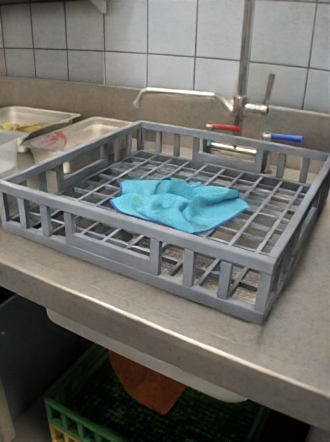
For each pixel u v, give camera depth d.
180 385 1.188
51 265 0.687
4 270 0.673
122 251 0.639
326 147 0.993
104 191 1.053
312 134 0.999
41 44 1.364
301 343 0.523
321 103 0.977
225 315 0.575
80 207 0.649
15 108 1.431
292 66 0.980
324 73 0.944
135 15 1.142
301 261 0.689
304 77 0.973
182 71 1.140
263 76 1.027
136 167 1.026
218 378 0.509
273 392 0.469
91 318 0.598
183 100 1.151
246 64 0.942
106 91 1.277
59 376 1.468
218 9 1.014
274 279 0.574
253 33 0.994
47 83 1.391
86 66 1.305
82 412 1.115
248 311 0.555
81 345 1.780
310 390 0.440
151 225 0.592
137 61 1.202
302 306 0.588
